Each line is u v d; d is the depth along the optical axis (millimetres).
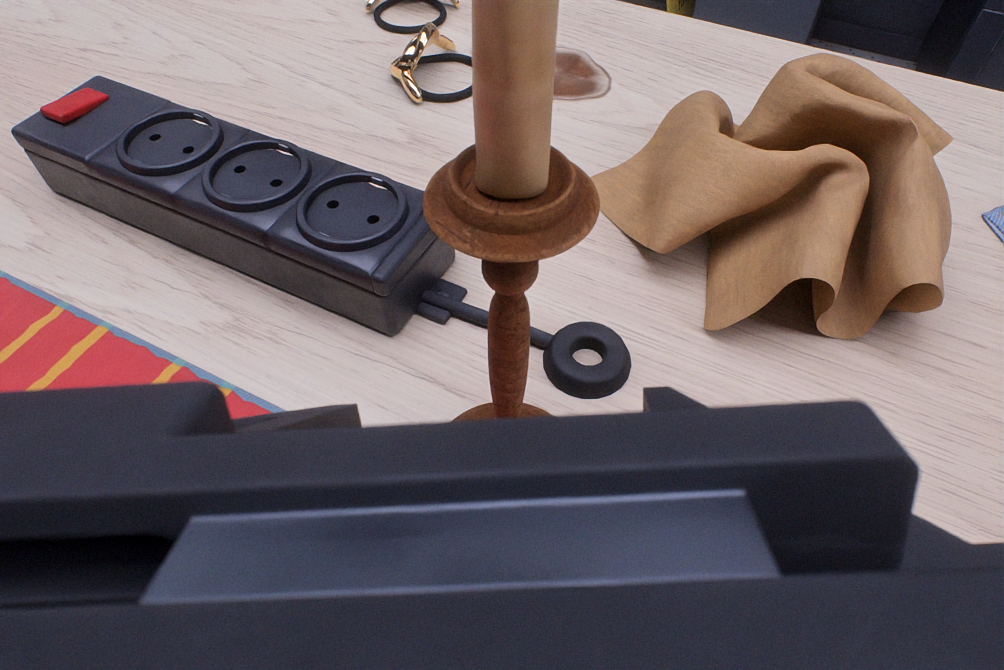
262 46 451
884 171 293
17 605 54
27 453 54
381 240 280
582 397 279
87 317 305
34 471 52
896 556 50
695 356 294
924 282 258
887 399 281
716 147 297
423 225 288
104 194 329
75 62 438
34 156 336
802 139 317
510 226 144
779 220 311
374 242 278
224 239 304
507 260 144
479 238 146
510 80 125
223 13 479
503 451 50
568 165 153
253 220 289
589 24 472
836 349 297
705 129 309
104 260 328
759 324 306
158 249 333
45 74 429
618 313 309
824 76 309
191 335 300
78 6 484
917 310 294
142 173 306
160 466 51
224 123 332
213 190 294
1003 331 304
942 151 385
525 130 134
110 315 307
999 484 258
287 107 408
